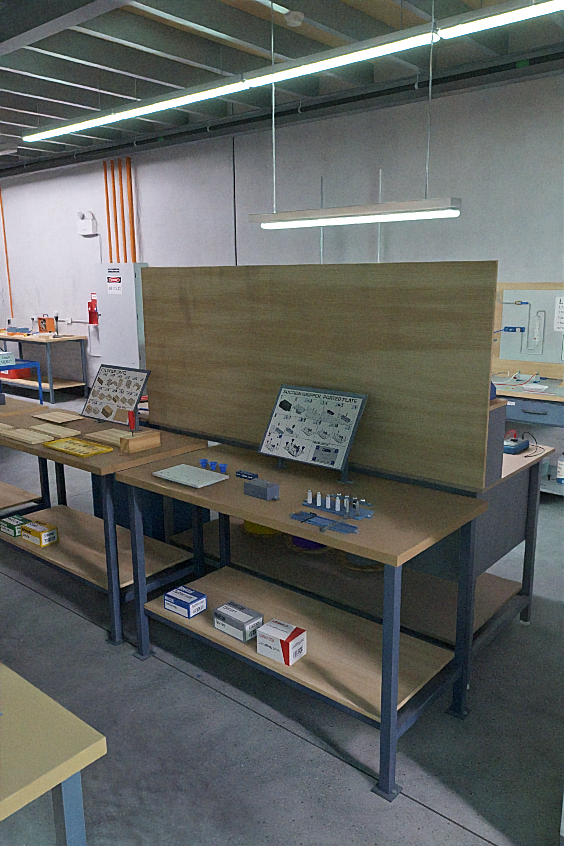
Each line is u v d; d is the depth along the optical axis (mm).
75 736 1252
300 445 2791
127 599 3235
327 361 2948
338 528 2226
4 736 1255
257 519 2385
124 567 3427
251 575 3566
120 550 3638
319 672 2512
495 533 2964
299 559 3645
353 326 2828
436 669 2525
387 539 2153
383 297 2711
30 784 1138
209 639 2780
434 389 2634
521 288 5373
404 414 2741
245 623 2700
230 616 2756
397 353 2714
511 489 3040
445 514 2369
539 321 5310
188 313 3473
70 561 3506
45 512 4232
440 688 2484
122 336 8512
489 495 2853
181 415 3650
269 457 3122
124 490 4158
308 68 4416
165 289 3557
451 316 2535
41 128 6434
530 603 3324
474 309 2472
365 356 2815
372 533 2203
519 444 3091
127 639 3236
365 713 2293
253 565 3576
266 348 3166
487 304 2437
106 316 8657
